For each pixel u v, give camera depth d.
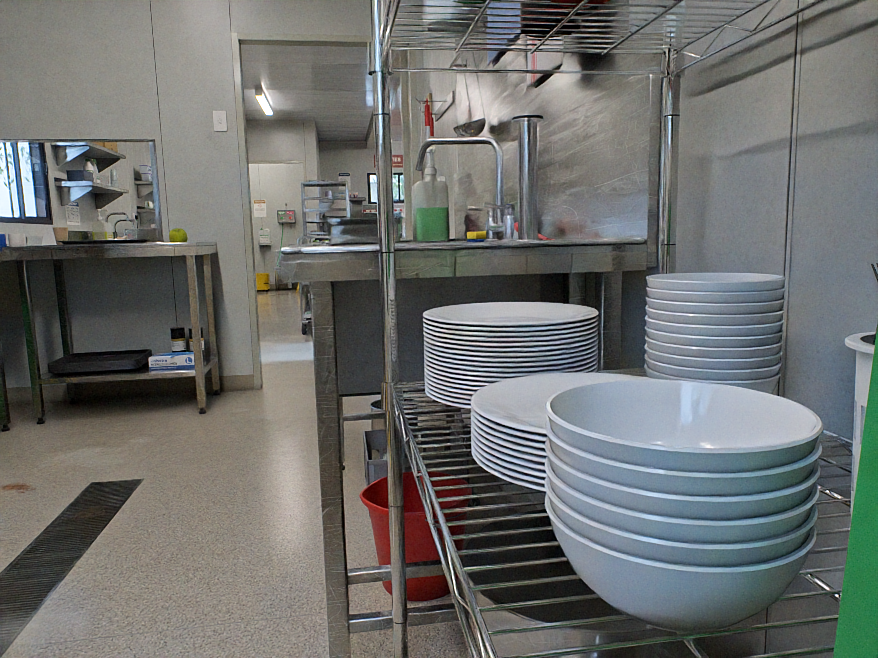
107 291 3.789
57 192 5.527
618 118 1.220
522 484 0.527
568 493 0.351
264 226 11.842
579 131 1.416
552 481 0.370
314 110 8.978
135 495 2.373
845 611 0.132
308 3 3.745
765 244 0.851
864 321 0.695
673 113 0.998
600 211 1.324
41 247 3.194
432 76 3.560
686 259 1.046
